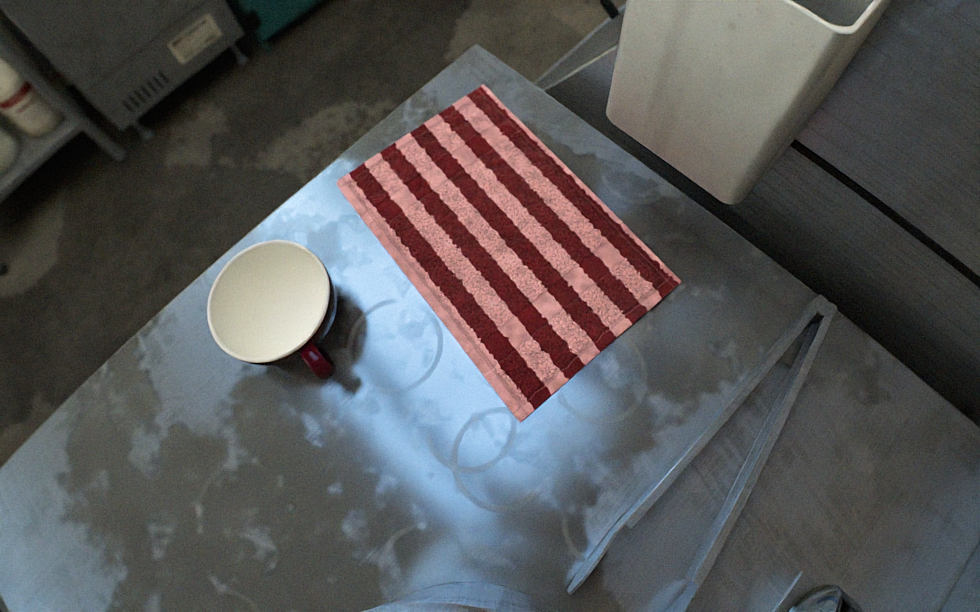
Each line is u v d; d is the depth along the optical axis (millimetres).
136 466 421
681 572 376
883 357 427
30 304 1438
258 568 389
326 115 1632
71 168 1615
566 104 584
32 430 1295
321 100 1655
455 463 414
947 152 301
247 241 496
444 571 385
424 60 1696
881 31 283
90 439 431
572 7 1755
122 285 1446
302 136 1606
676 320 449
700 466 404
